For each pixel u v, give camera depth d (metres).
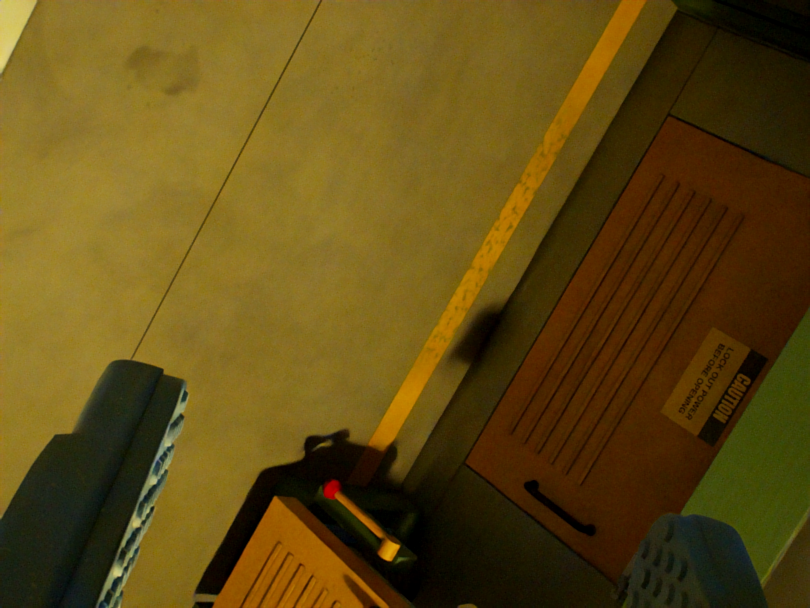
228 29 1.633
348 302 2.115
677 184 2.301
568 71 2.229
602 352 2.329
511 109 2.165
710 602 0.136
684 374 2.215
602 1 2.194
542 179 2.347
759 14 2.214
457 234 2.242
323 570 2.011
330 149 1.889
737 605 0.136
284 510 2.092
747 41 2.282
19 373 1.678
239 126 1.733
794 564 2.453
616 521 2.238
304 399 2.166
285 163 1.836
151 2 1.526
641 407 2.255
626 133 2.403
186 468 2.033
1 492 1.766
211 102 1.675
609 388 2.304
